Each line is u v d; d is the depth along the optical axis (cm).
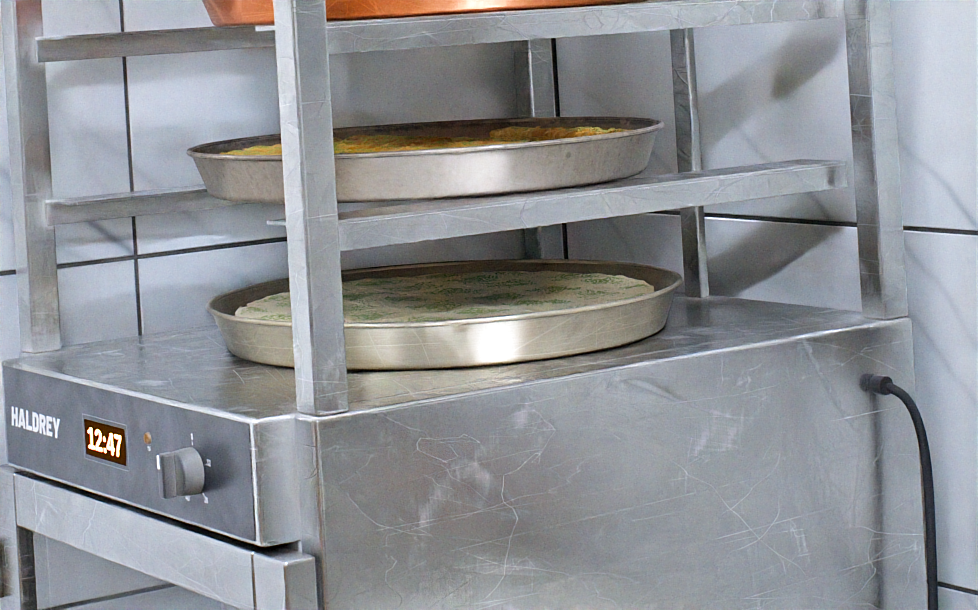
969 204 194.5
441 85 233.1
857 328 190.9
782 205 213.4
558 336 181.8
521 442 172.2
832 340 189.3
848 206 206.3
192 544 172.1
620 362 178.9
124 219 213.6
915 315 200.2
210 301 199.0
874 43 192.9
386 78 229.6
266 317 193.6
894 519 192.4
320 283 163.2
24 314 202.9
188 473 169.2
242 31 213.5
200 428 170.0
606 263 211.5
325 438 163.1
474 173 179.6
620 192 181.8
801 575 186.7
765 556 184.7
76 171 211.1
